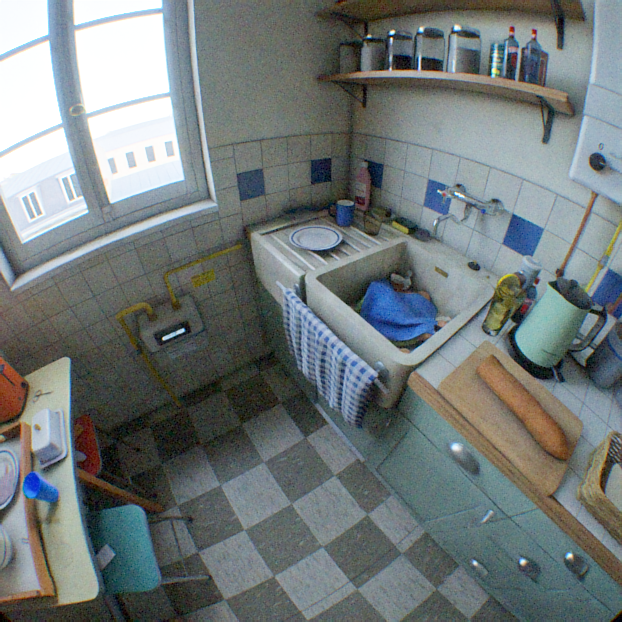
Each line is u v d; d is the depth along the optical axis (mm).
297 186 1141
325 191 1244
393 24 653
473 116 649
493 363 473
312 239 997
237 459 1171
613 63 158
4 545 171
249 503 1004
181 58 640
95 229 811
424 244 963
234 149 886
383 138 993
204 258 1027
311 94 912
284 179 1085
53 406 564
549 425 348
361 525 923
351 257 883
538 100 397
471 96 615
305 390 1347
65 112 515
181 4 497
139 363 1136
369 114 992
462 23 476
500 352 550
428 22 555
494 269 825
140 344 1090
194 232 985
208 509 963
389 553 810
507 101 531
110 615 418
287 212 1134
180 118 782
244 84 756
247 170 967
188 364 1335
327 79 832
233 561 787
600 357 444
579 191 476
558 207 548
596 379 451
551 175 531
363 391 623
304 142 1028
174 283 1050
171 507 945
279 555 823
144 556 487
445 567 717
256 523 932
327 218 1169
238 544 850
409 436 689
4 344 639
